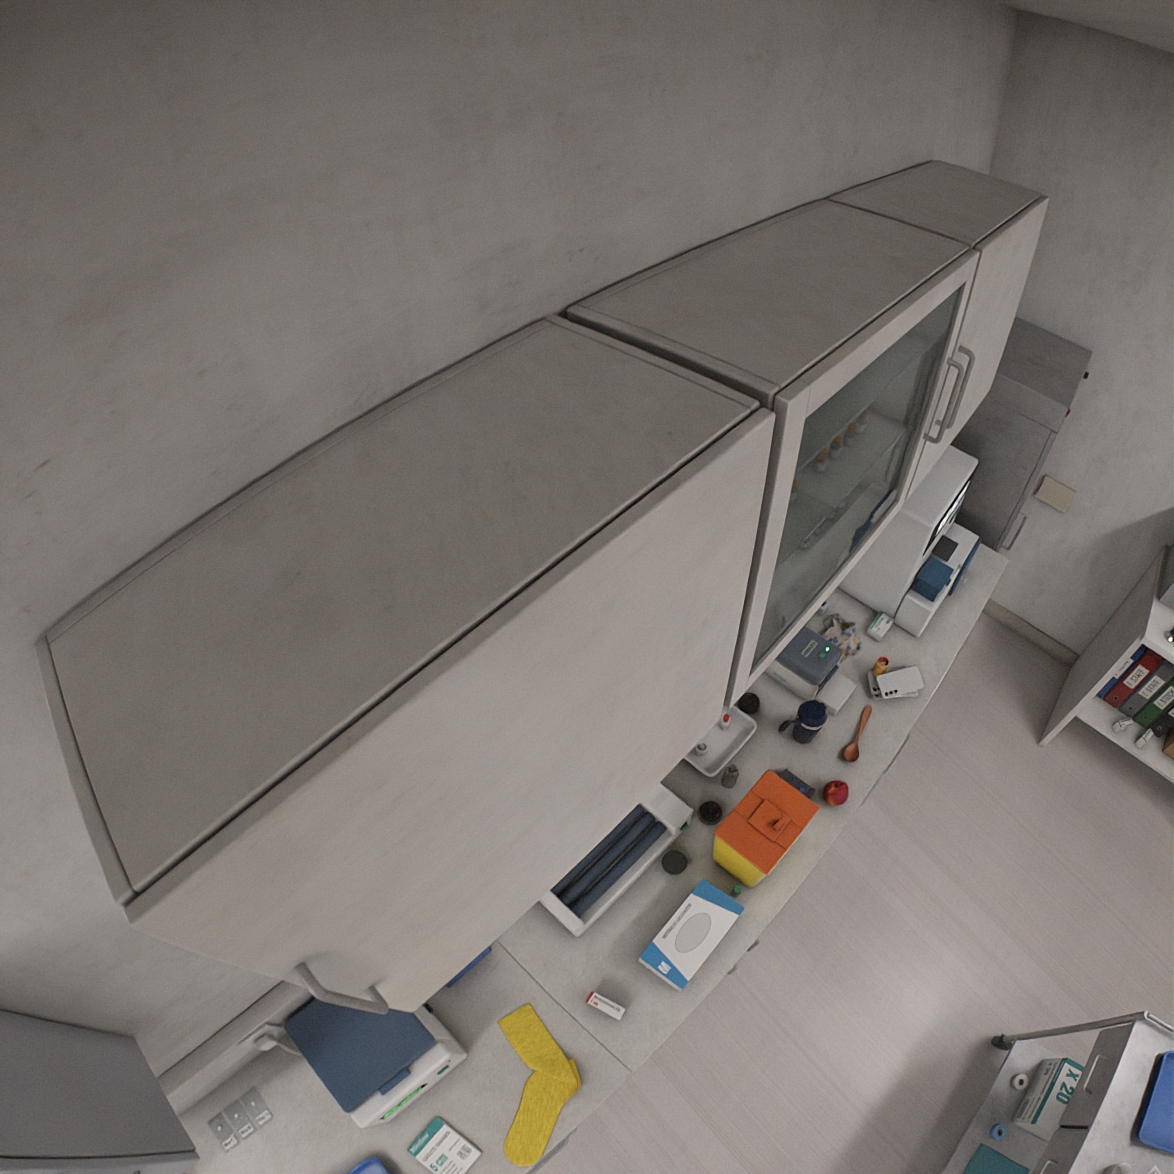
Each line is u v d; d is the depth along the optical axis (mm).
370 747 406
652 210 790
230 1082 1108
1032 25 1316
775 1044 1813
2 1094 443
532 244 687
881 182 1161
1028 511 2454
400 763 441
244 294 486
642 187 754
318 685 424
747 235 919
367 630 454
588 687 605
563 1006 1253
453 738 476
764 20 714
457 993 1280
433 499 543
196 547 529
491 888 710
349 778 406
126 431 466
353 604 471
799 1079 1719
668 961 1250
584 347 696
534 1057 1172
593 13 548
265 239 472
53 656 454
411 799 477
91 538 483
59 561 467
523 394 640
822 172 1030
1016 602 2752
